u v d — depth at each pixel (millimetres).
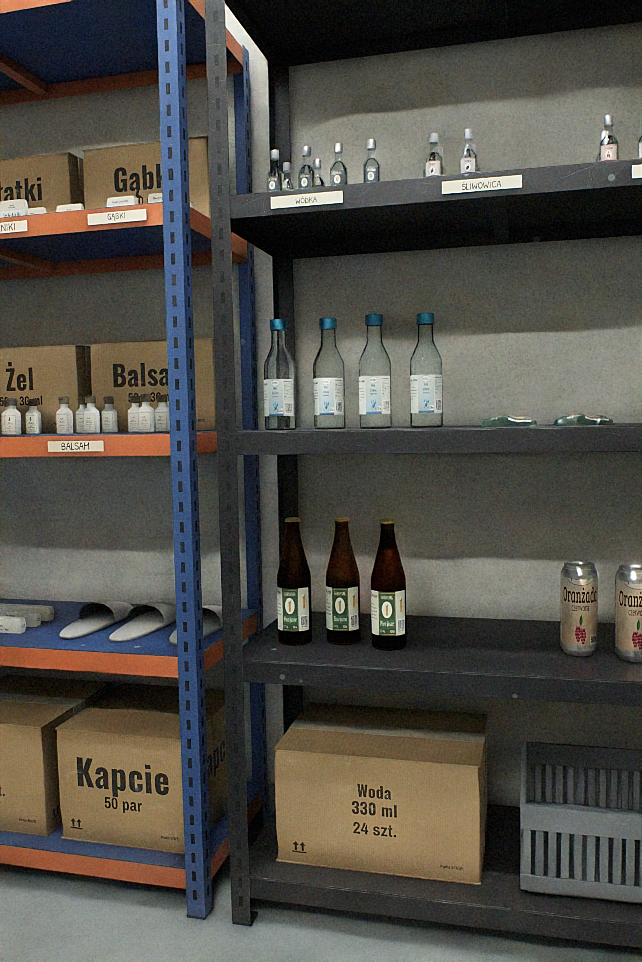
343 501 1868
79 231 1528
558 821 1438
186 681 1541
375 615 1557
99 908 1616
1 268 2017
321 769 1559
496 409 1767
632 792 1688
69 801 1687
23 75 1850
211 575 1963
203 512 1955
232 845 1545
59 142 1975
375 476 1845
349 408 1848
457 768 1494
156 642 1644
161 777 1630
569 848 1598
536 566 1772
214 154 1449
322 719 1730
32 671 2108
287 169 1603
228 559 1501
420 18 1660
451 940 1496
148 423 1628
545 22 1663
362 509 1858
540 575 1771
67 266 1972
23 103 1991
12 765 1715
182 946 1494
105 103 1937
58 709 1792
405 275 1794
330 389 1563
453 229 1716
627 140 1661
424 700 1857
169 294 1490
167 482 1973
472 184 1341
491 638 1623
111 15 1620
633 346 1689
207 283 1908
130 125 1926
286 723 1906
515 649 1544
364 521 1859
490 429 1369
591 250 1695
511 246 1734
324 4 1596
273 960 1450
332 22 1670
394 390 1819
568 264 1708
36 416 1777
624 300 1686
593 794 1706
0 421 1886
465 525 1803
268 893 1537
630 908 1416
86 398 1657
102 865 1622
